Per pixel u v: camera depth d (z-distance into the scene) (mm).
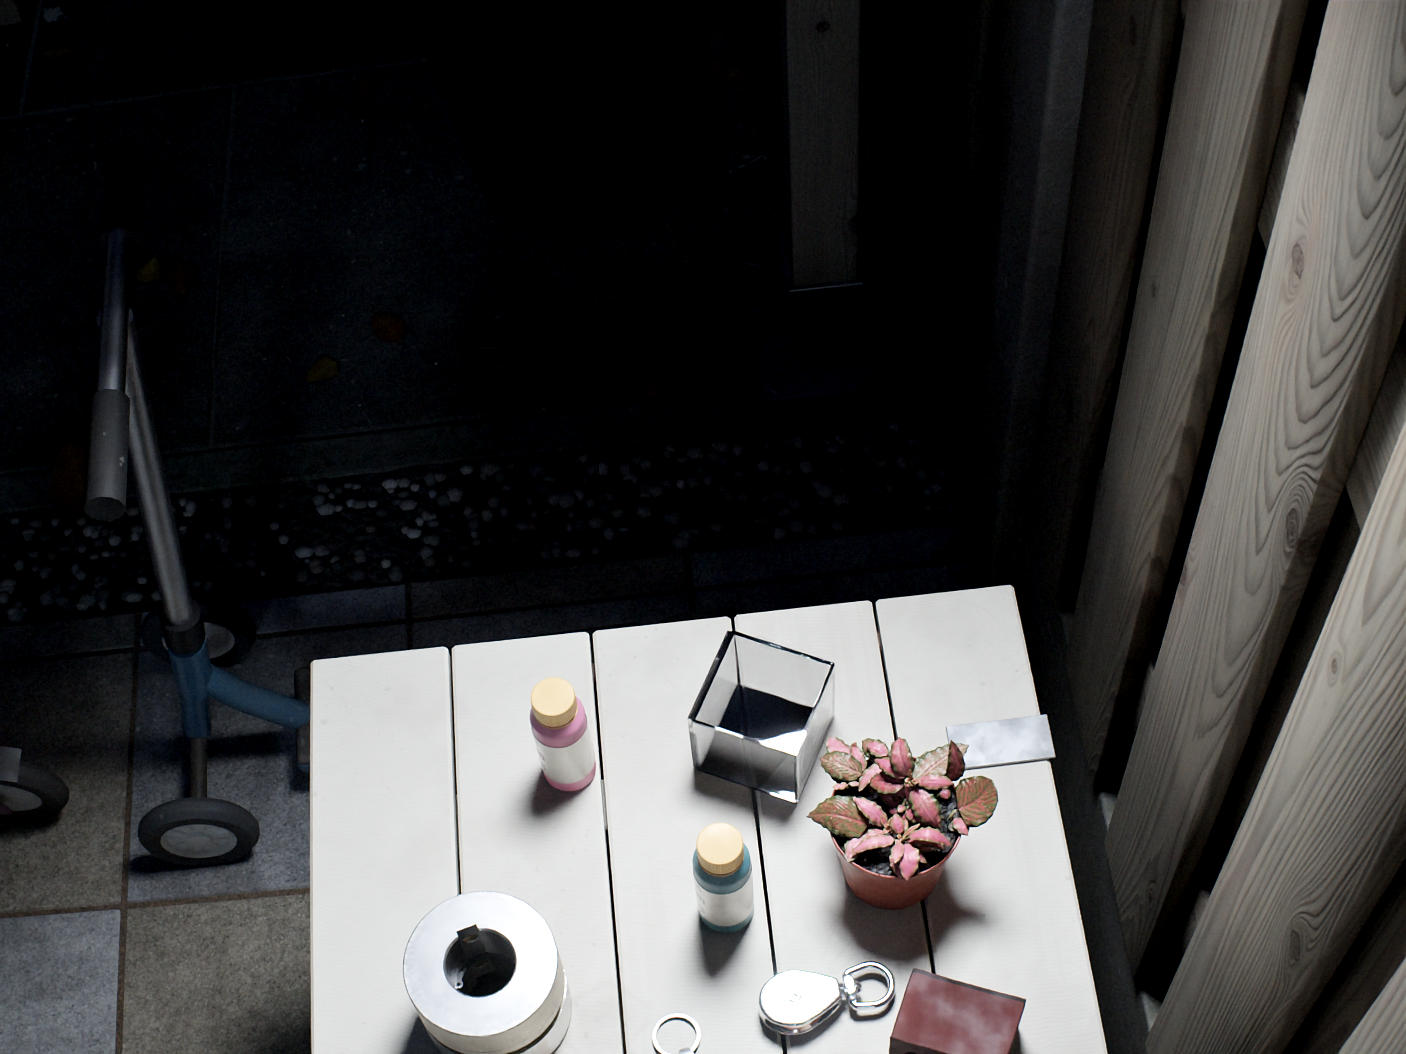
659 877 1373
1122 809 1585
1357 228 901
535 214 2358
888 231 2380
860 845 1280
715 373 2275
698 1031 1305
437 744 1441
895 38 2480
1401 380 911
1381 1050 976
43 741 2051
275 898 1939
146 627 2015
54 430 2287
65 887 1955
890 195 2412
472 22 2169
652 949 1344
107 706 2071
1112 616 1552
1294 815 1103
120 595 2150
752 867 1373
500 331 2328
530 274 2374
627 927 1354
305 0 2678
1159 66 1248
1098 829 1726
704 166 2448
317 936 1362
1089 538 1611
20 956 1915
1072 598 1818
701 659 1468
